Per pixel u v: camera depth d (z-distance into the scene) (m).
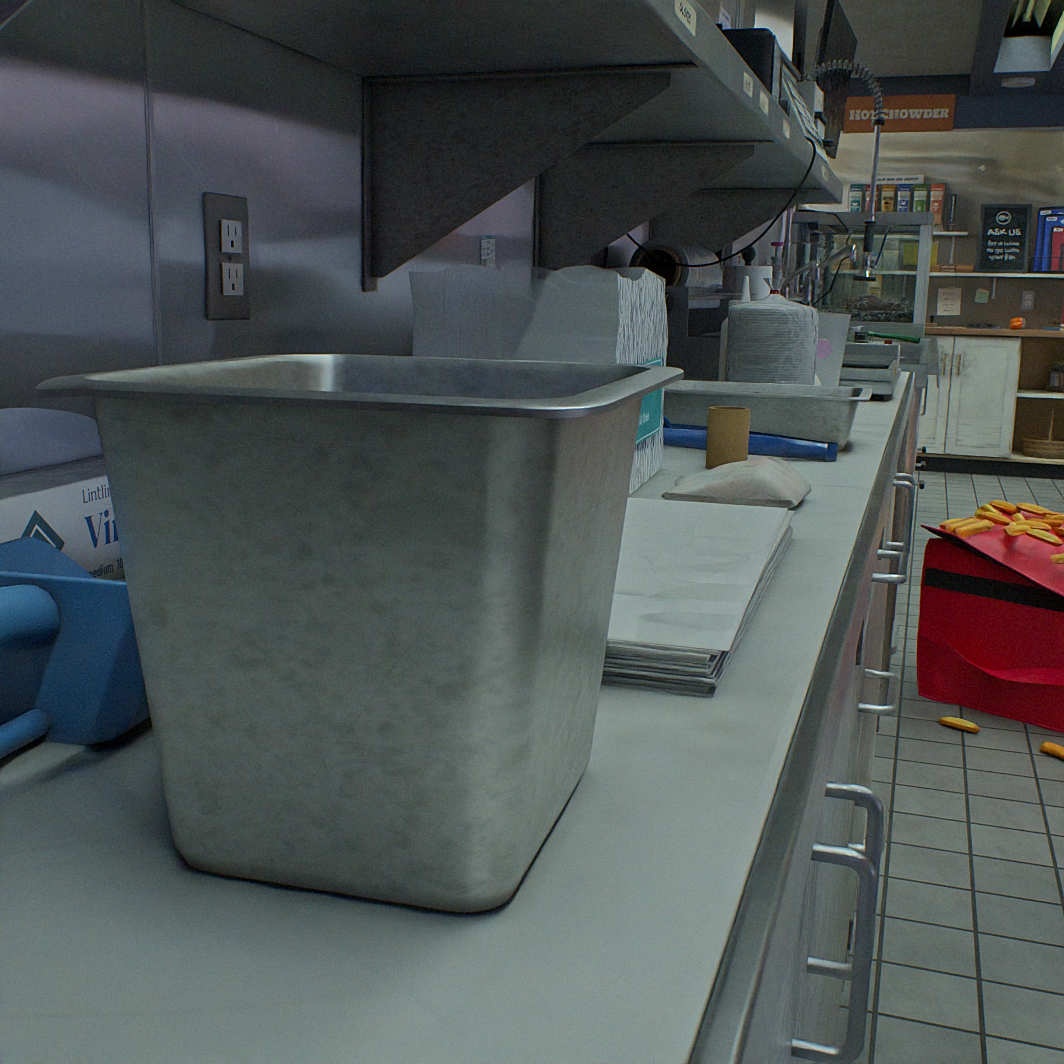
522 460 0.301
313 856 0.347
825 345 1.917
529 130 1.307
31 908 0.342
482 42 1.147
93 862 0.370
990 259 7.551
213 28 1.070
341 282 1.339
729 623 0.576
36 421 0.748
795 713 0.515
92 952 0.321
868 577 0.864
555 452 0.307
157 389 0.306
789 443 1.304
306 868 0.349
